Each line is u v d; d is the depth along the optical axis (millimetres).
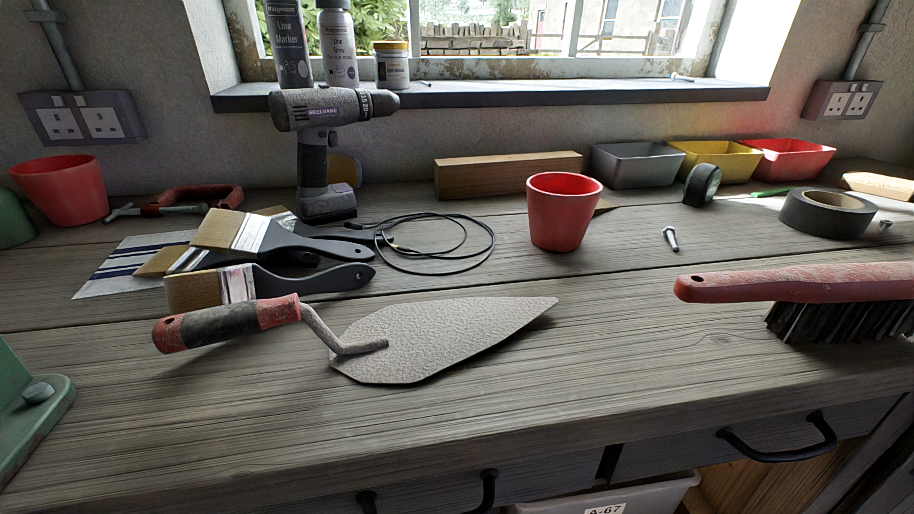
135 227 644
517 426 326
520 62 968
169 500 285
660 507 845
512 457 339
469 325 423
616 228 656
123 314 449
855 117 943
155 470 291
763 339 421
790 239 627
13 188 729
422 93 763
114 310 455
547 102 816
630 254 580
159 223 658
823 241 622
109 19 633
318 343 410
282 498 308
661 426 358
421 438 316
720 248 599
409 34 916
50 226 644
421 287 501
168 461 297
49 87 663
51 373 371
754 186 842
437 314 442
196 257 537
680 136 930
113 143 685
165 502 285
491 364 386
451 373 376
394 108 653
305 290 449
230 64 822
